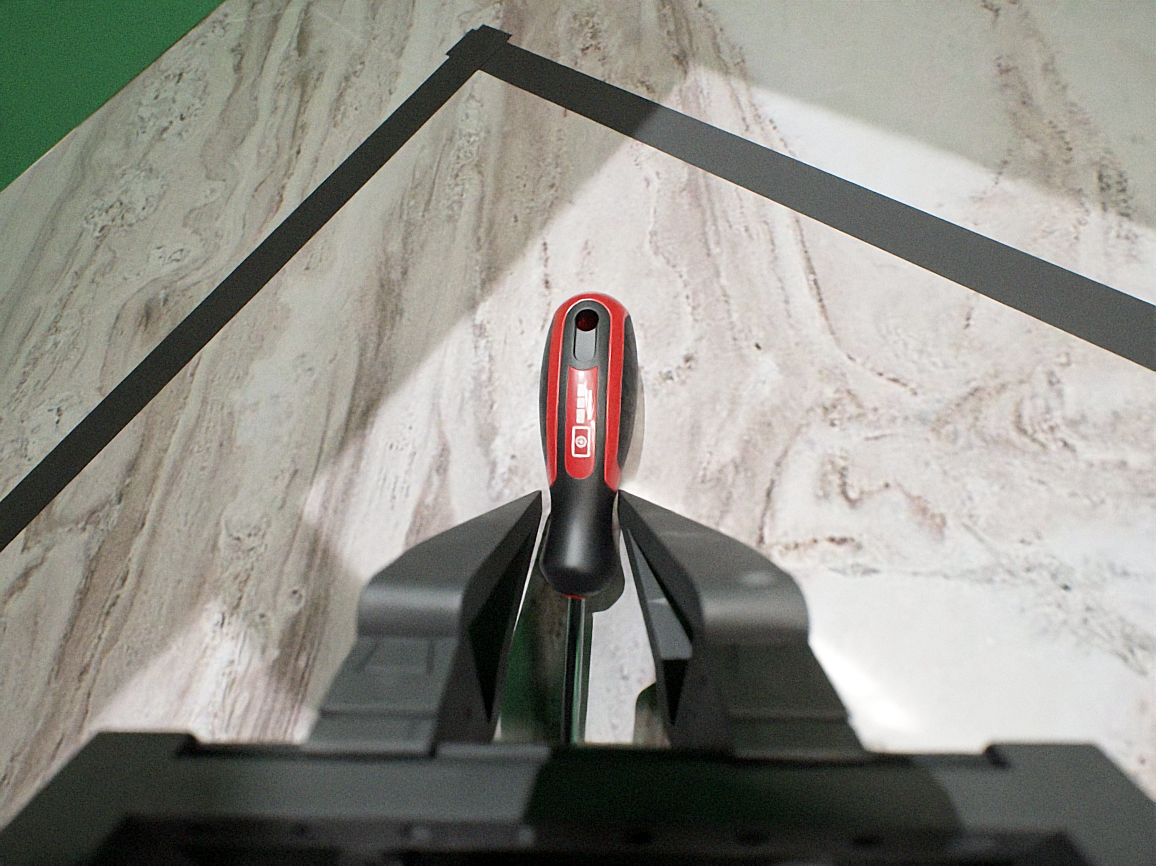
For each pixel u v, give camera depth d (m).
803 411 0.151
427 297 0.194
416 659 0.066
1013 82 0.177
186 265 0.227
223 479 0.183
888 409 0.147
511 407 0.171
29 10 0.246
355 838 0.052
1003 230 0.159
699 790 0.051
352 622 0.155
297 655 0.155
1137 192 0.155
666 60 0.214
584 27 0.231
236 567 0.170
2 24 0.242
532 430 0.166
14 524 0.194
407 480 0.169
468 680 0.075
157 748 0.056
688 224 0.183
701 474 0.151
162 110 0.274
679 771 0.052
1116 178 0.158
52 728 0.162
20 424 0.212
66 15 0.256
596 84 0.216
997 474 0.136
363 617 0.069
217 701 0.155
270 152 0.243
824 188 0.177
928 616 0.128
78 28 0.262
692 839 0.050
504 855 0.063
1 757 0.162
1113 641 0.119
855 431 0.147
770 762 0.054
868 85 0.189
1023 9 0.187
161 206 0.245
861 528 0.137
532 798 0.050
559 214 0.196
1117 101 0.167
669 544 0.088
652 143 0.199
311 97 0.252
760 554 0.081
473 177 0.212
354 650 0.067
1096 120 0.166
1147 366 0.138
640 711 0.132
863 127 0.183
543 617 0.145
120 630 0.170
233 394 0.196
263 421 0.189
